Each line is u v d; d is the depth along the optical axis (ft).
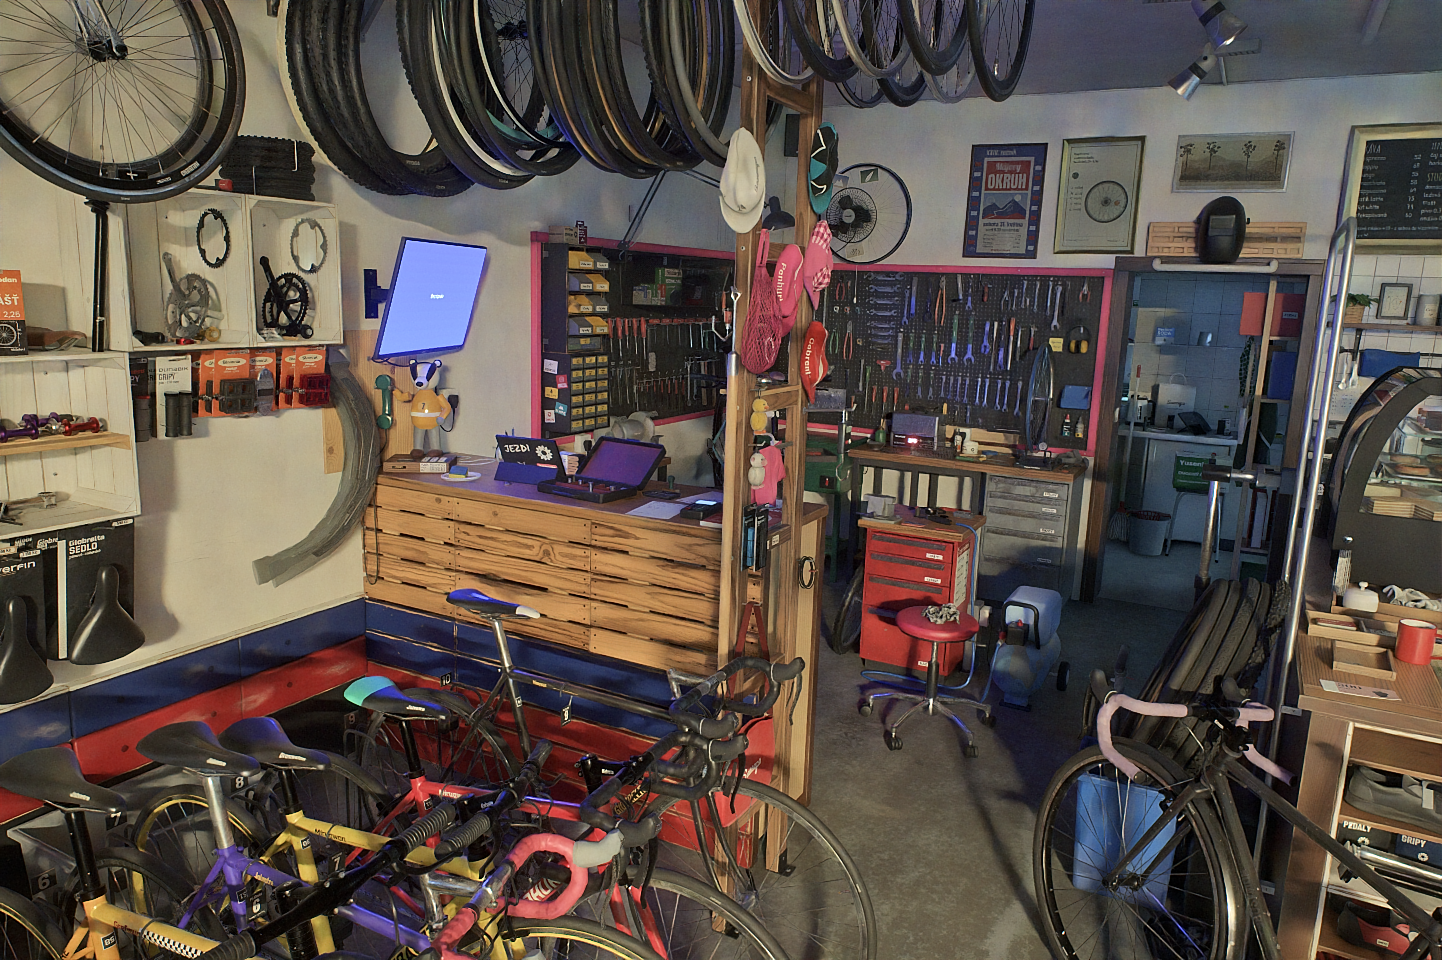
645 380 17.069
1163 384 25.667
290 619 11.292
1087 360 19.045
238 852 5.936
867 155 20.549
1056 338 19.249
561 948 8.145
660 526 9.972
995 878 10.251
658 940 6.687
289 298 10.766
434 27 8.645
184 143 9.347
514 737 11.472
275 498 11.077
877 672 15.652
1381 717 7.149
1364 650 8.298
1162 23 13.821
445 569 11.682
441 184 10.236
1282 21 13.513
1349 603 9.250
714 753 6.805
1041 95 18.758
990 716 13.839
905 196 20.303
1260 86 17.100
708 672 10.067
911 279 20.432
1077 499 18.829
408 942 5.233
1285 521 17.879
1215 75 16.808
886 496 15.040
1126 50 15.365
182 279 9.427
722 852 9.064
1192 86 13.895
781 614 9.709
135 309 9.409
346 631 12.054
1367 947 7.637
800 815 7.436
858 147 20.613
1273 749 8.290
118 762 9.720
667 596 10.163
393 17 11.726
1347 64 15.745
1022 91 18.643
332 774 11.903
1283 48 14.921
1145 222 18.271
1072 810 11.675
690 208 18.184
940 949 9.106
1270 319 18.469
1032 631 14.455
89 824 9.344
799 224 9.006
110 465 8.851
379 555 12.171
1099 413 19.112
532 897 6.911
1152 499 24.790
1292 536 9.931
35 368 8.699
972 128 19.474
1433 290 16.365
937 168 19.912
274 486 11.047
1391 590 9.745
